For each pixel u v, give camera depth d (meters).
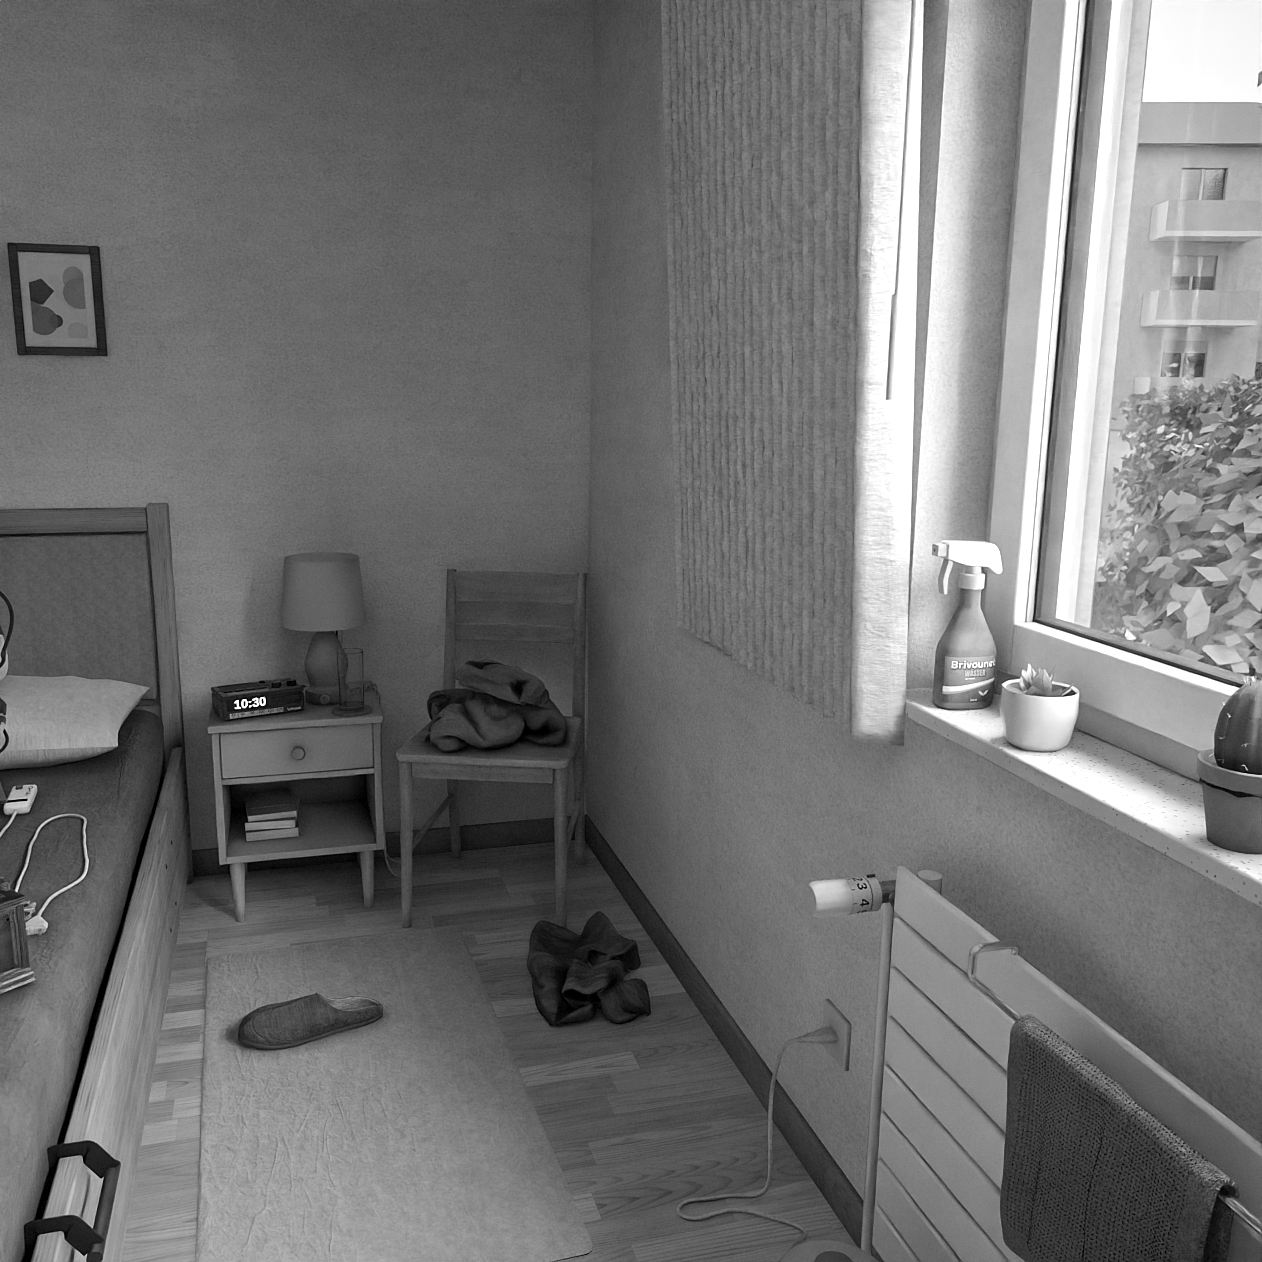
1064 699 1.372
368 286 3.070
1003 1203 1.253
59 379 2.913
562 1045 2.446
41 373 2.899
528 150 3.112
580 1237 1.889
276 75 2.910
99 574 2.960
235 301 2.988
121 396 2.960
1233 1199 0.958
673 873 2.760
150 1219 1.925
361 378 3.112
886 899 1.635
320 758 2.919
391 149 3.018
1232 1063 1.119
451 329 3.151
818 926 2.000
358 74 2.961
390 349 3.117
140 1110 2.006
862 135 1.479
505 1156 2.084
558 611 3.395
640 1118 2.207
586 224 3.193
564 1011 2.556
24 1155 1.339
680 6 2.083
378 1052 2.400
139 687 2.925
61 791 2.394
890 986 1.602
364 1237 1.882
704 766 2.518
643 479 2.845
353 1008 2.540
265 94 2.912
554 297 3.209
